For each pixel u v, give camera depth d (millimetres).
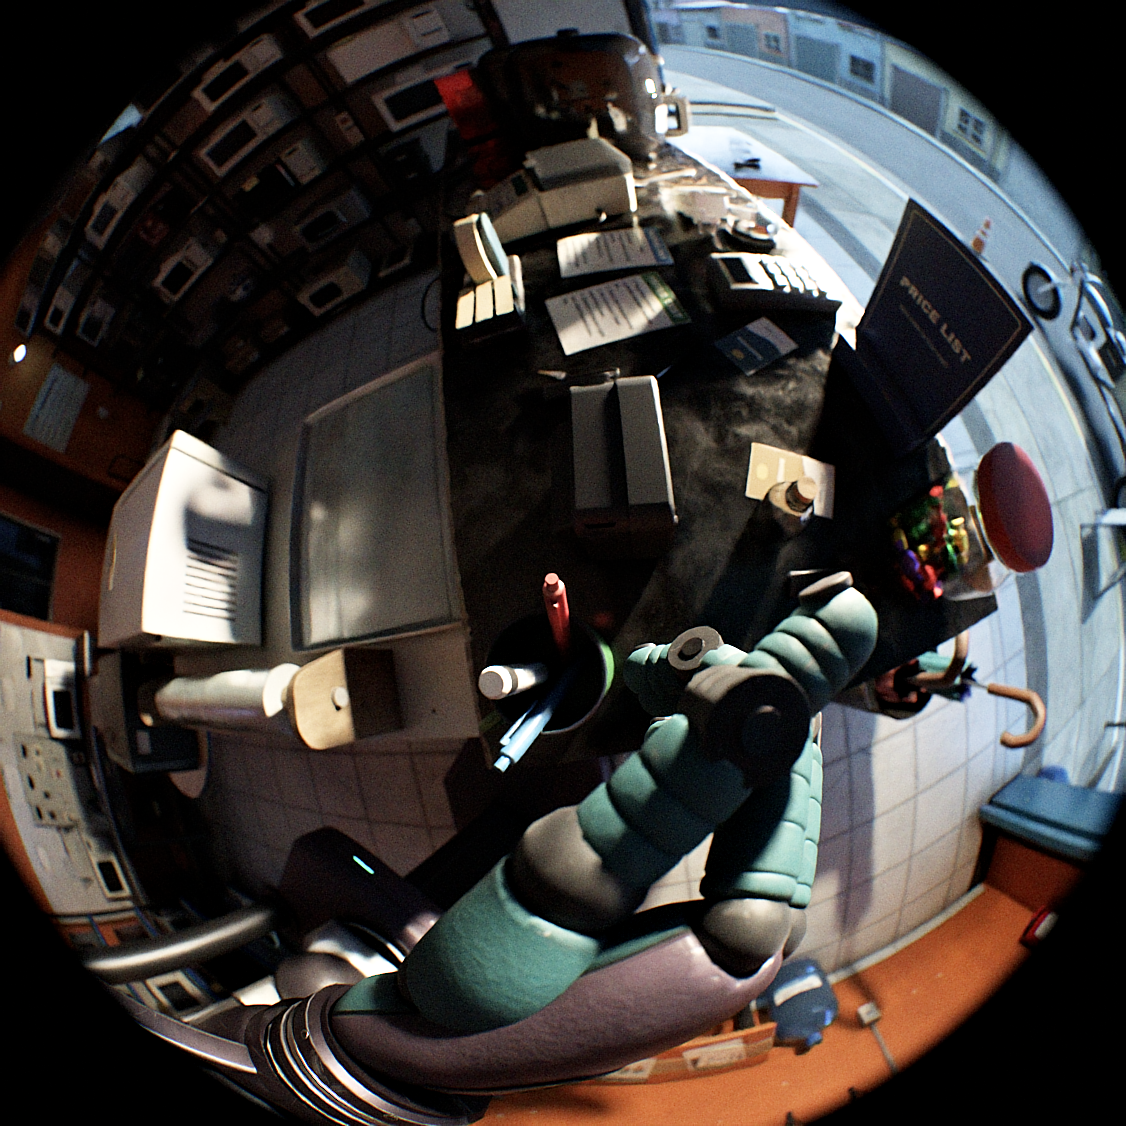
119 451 1781
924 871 665
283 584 599
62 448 1125
